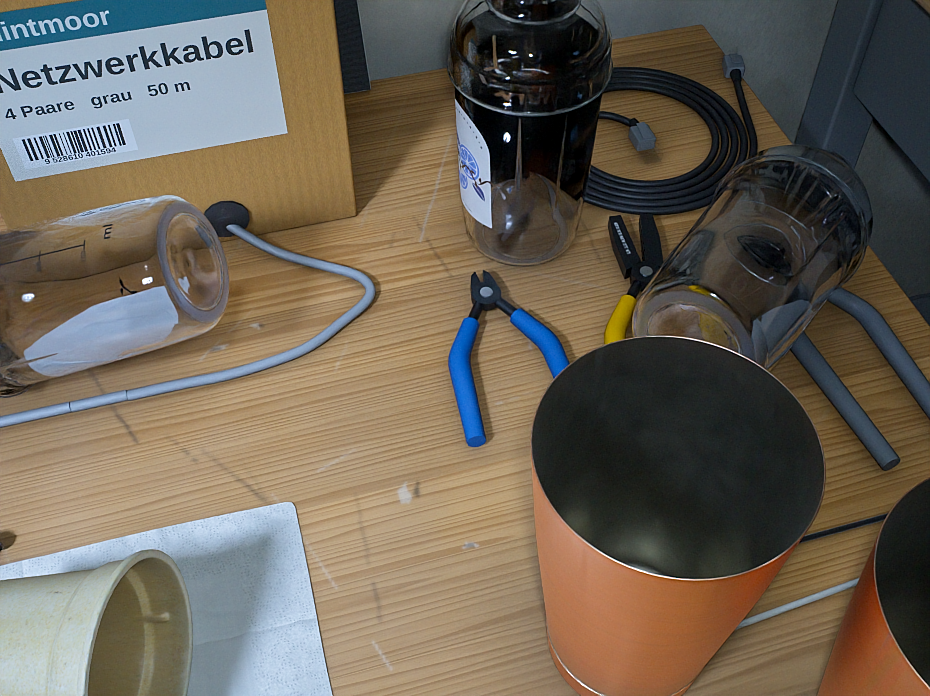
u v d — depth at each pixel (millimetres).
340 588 493
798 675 466
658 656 384
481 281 621
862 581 344
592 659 410
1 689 389
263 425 554
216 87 558
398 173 684
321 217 649
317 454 542
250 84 562
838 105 822
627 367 399
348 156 619
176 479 532
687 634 365
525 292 616
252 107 574
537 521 376
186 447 545
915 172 1048
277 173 613
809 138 872
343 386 571
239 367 572
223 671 466
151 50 531
